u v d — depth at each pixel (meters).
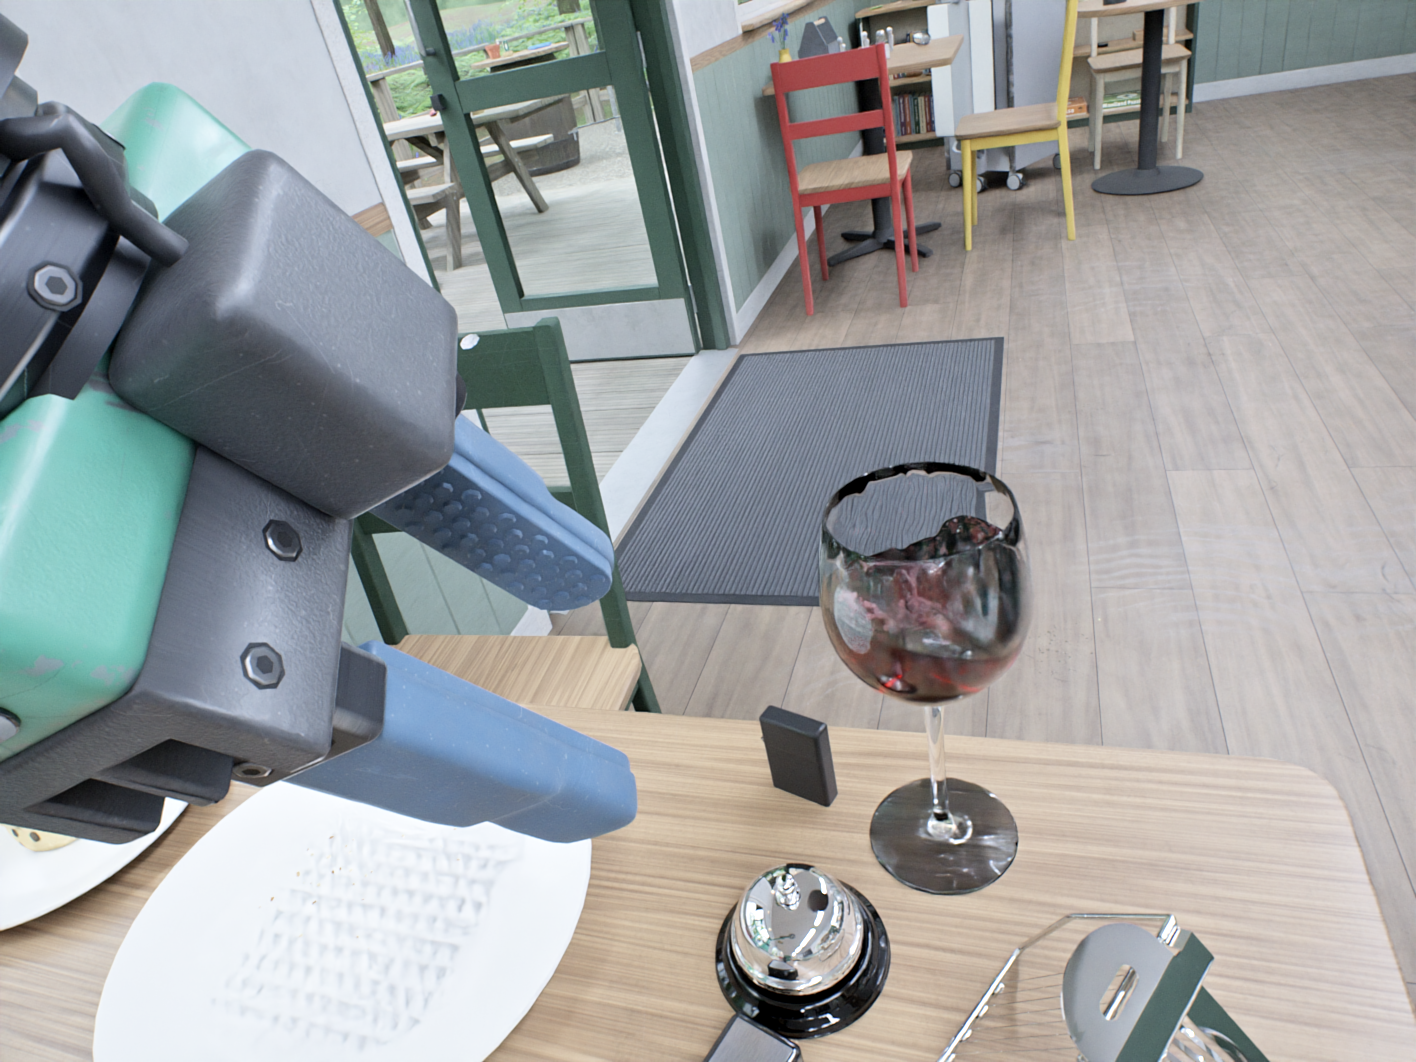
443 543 0.155
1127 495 2.001
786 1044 0.385
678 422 2.784
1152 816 0.462
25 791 0.085
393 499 0.143
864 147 5.711
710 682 1.755
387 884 0.516
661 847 0.509
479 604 1.753
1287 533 1.783
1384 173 3.484
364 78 1.483
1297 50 4.885
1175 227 3.419
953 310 3.136
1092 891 0.435
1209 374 2.394
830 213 4.581
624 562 2.171
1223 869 0.430
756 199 3.489
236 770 0.103
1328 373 2.276
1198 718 1.443
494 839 0.529
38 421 0.075
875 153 3.683
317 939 0.493
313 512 0.098
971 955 0.420
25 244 0.072
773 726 0.496
